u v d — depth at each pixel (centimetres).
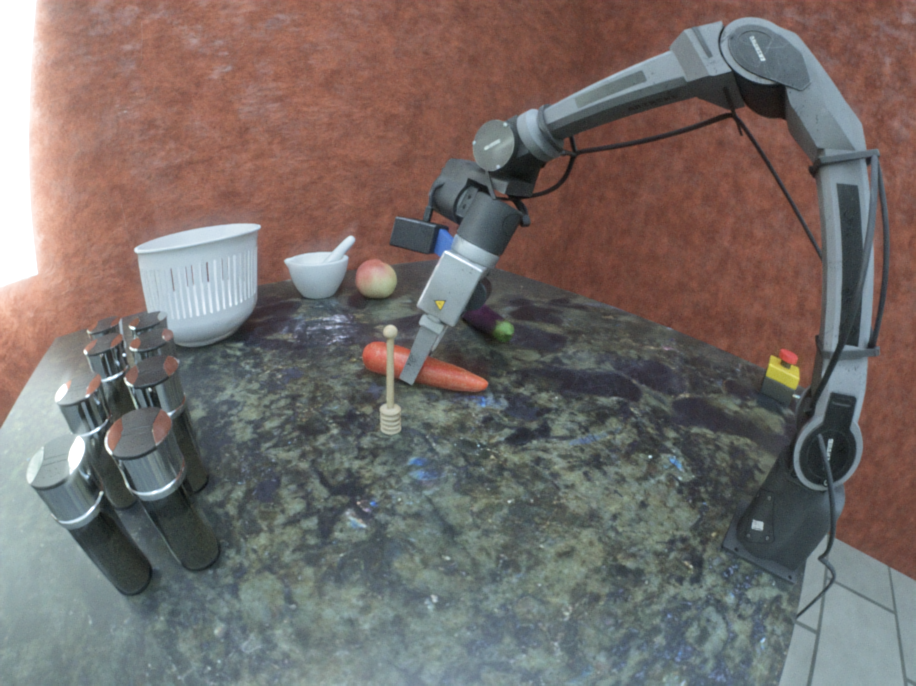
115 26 31.3
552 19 115.2
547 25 115.2
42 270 42.7
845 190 13.0
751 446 37.4
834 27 45.9
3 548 9.9
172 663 11.2
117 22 31.1
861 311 14.1
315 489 29.1
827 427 16.2
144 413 16.9
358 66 81.4
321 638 16.9
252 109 68.9
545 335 65.6
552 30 118.1
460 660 16.9
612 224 156.1
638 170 138.8
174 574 17.4
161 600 14.9
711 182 116.0
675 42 18.1
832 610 57.9
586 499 30.7
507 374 51.3
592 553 25.1
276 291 77.7
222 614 16.1
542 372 52.7
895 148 48.2
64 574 11.9
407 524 27.1
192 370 43.5
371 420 39.2
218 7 46.6
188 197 67.5
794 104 13.1
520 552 25.3
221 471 28.5
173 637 12.9
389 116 95.3
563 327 70.2
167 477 15.8
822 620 56.4
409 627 18.8
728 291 123.1
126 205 55.9
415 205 114.4
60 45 24.2
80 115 36.5
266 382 43.5
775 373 48.4
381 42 81.5
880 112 47.6
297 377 45.5
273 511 25.9
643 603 20.2
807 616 60.7
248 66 61.9
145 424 16.1
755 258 110.7
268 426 35.8
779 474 21.1
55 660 6.6
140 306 67.4
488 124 33.6
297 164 84.2
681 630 17.4
